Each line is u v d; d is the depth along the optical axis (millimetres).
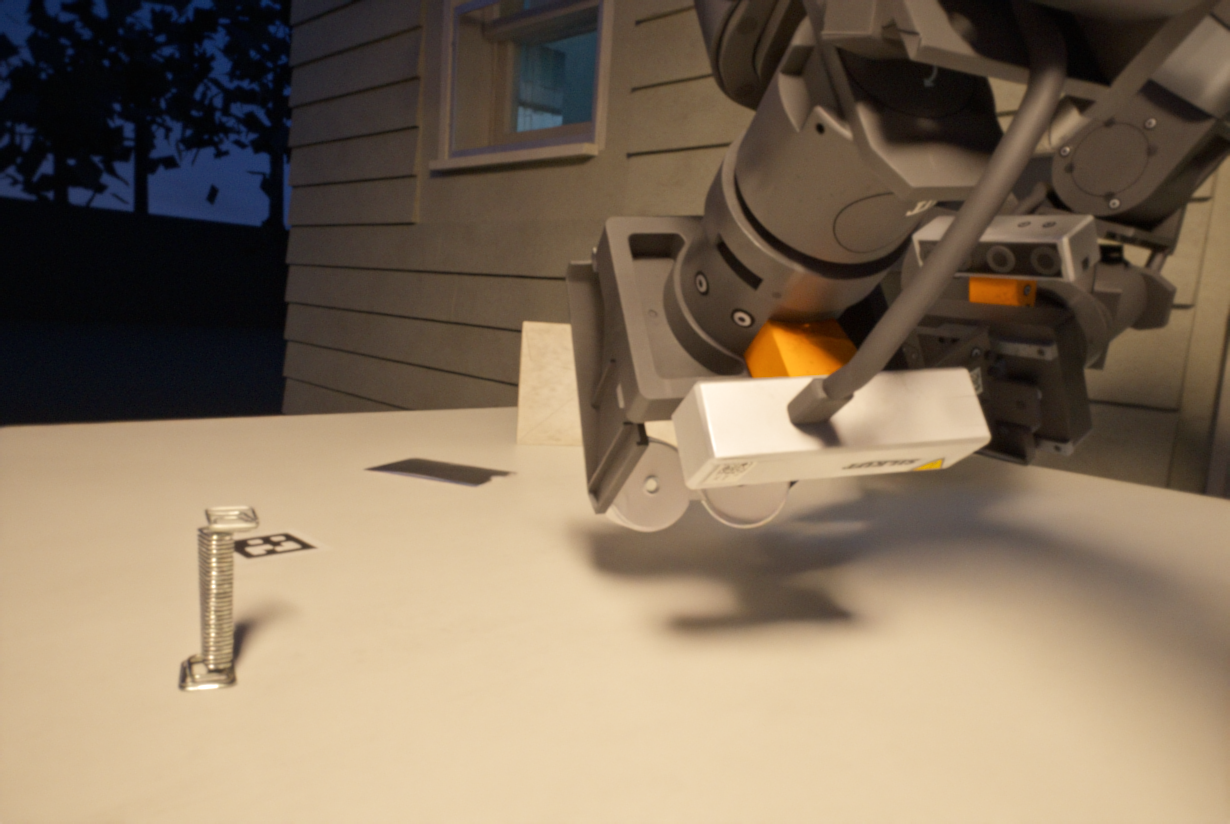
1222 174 993
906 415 265
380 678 297
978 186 201
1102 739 294
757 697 302
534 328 758
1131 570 506
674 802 236
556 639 340
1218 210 996
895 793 249
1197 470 1015
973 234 202
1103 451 1073
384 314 2349
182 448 653
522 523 506
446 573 409
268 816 219
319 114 2578
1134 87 218
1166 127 477
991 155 218
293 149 2720
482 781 239
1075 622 408
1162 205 503
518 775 243
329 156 2540
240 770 238
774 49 256
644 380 289
